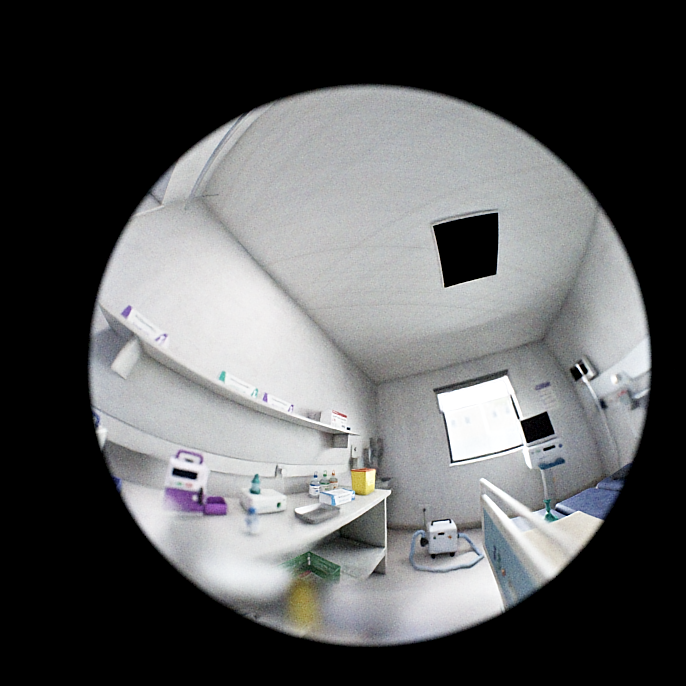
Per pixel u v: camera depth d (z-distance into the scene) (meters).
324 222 0.780
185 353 0.441
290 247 0.906
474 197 0.537
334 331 1.758
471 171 0.387
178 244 0.322
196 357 0.498
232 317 0.734
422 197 0.621
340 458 1.390
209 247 0.528
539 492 0.814
